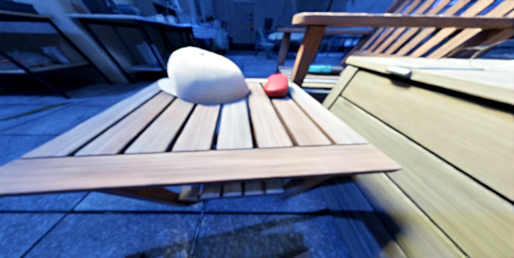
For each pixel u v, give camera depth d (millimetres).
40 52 1288
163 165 139
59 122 852
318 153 158
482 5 347
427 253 181
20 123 835
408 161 204
